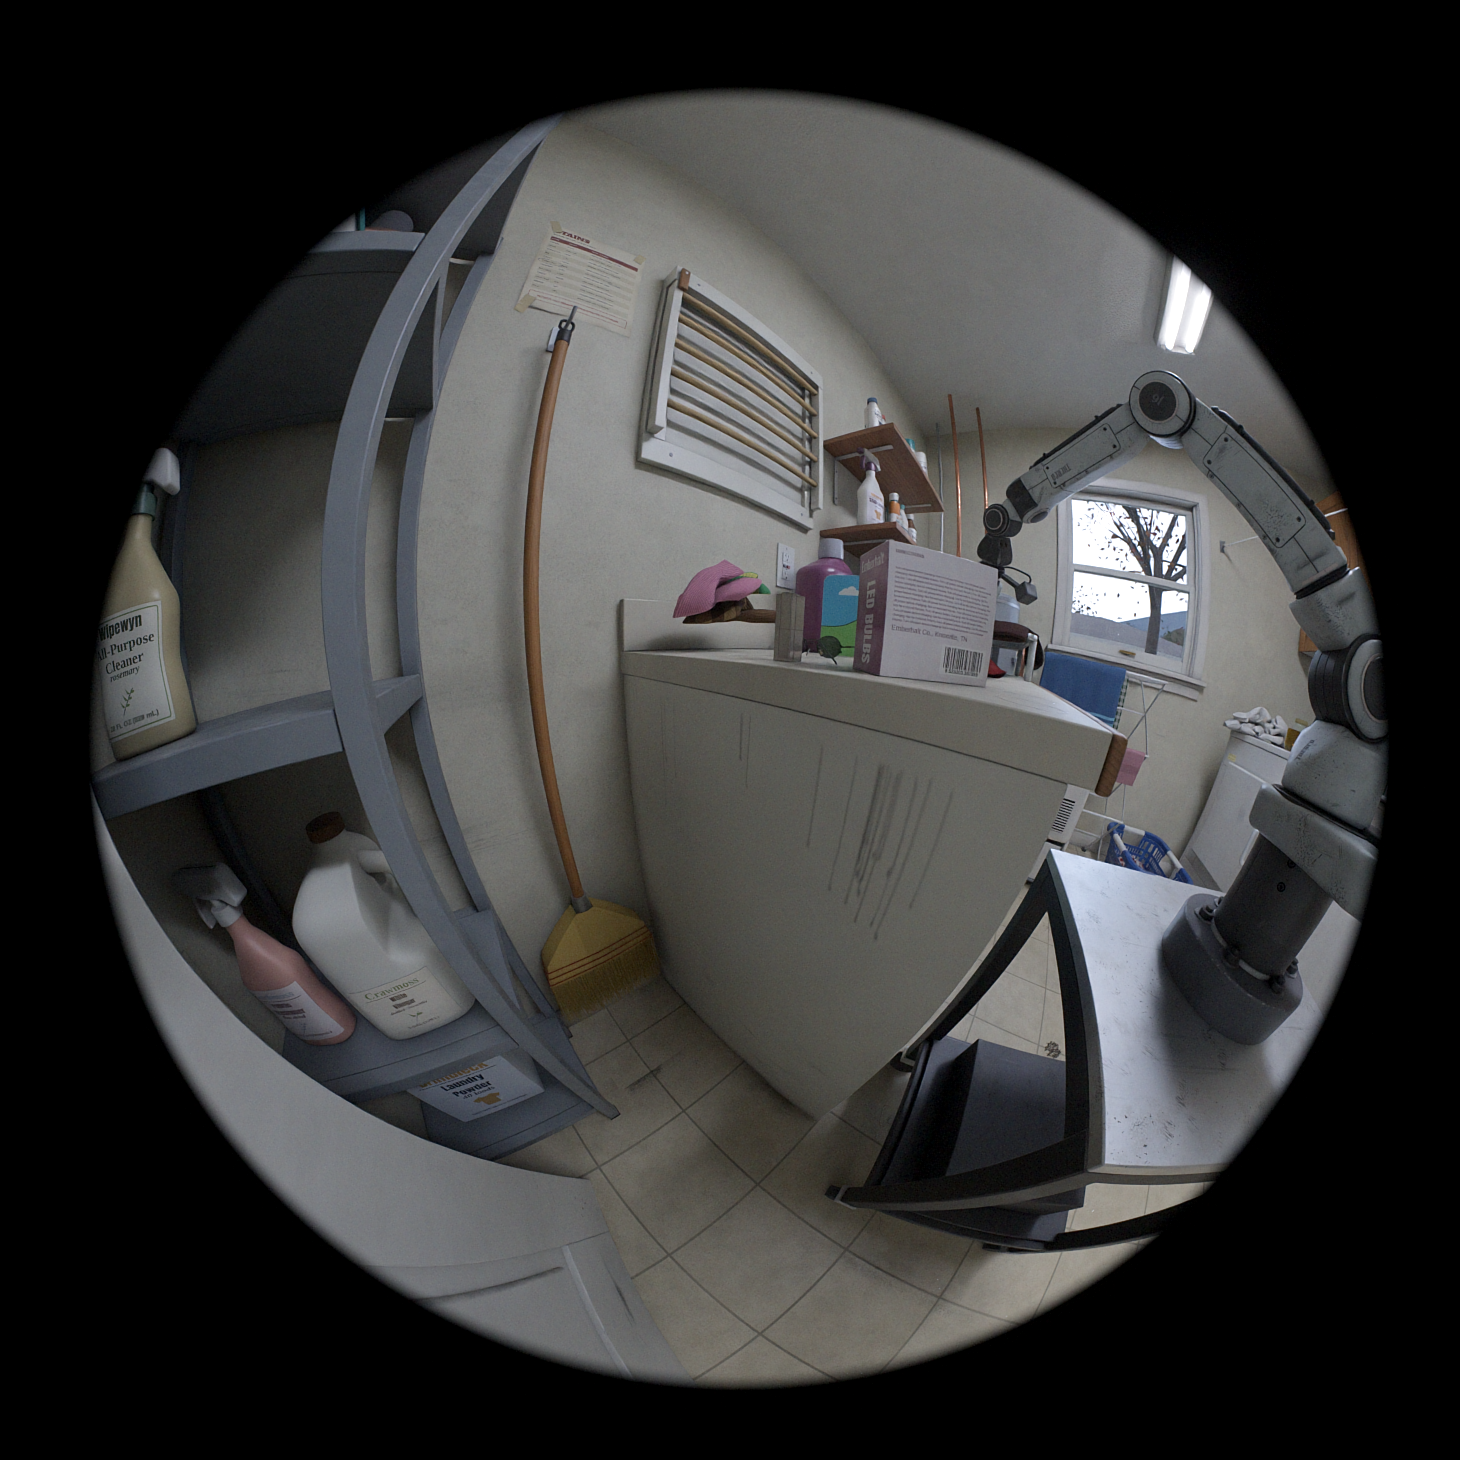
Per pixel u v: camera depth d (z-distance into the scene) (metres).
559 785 0.498
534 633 0.366
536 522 0.320
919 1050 0.424
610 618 0.492
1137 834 0.924
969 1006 0.371
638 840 0.622
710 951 0.508
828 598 0.596
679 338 0.353
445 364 0.146
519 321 0.184
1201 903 0.099
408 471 0.189
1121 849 0.839
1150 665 0.853
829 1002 0.316
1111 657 0.979
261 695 0.137
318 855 0.140
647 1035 0.603
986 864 0.180
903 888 0.232
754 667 0.307
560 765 0.492
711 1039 0.610
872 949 0.262
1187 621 0.636
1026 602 0.321
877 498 0.716
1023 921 0.311
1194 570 0.534
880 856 0.244
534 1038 0.242
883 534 0.727
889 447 0.660
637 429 0.401
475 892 0.377
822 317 0.552
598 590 0.463
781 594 0.328
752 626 0.700
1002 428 1.014
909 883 0.227
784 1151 0.341
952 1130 0.212
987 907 0.180
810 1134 0.374
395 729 0.294
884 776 0.231
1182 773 0.744
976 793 0.181
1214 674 0.546
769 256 0.333
